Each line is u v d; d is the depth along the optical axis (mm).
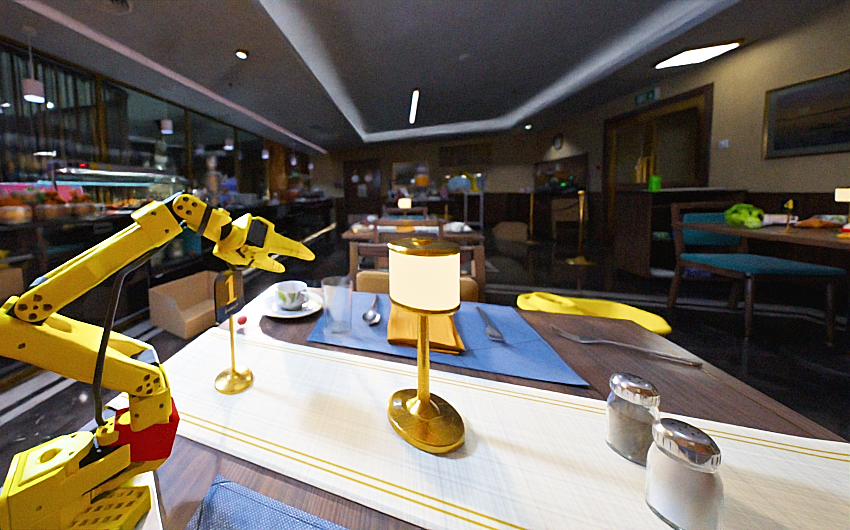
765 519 241
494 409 371
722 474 279
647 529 237
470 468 294
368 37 2770
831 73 2159
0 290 1505
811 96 2275
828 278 1689
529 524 243
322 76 3656
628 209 2961
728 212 1744
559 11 2463
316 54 3072
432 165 7849
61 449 238
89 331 252
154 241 252
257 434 345
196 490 282
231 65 2771
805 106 2309
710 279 2593
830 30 2179
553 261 3708
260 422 363
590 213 4952
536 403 378
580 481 277
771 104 2521
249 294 2870
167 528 251
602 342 520
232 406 393
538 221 5676
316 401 396
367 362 482
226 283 428
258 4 1964
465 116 5949
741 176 2760
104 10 1878
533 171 7007
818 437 316
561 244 4748
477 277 821
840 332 1797
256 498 270
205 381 448
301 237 6025
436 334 535
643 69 3227
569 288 2724
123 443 254
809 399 1267
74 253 1847
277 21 2463
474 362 470
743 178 2744
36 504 212
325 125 5359
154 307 2214
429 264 305
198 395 417
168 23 2072
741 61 2749
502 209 7295
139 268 2327
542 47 3094
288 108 4219
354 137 6634
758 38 2604
